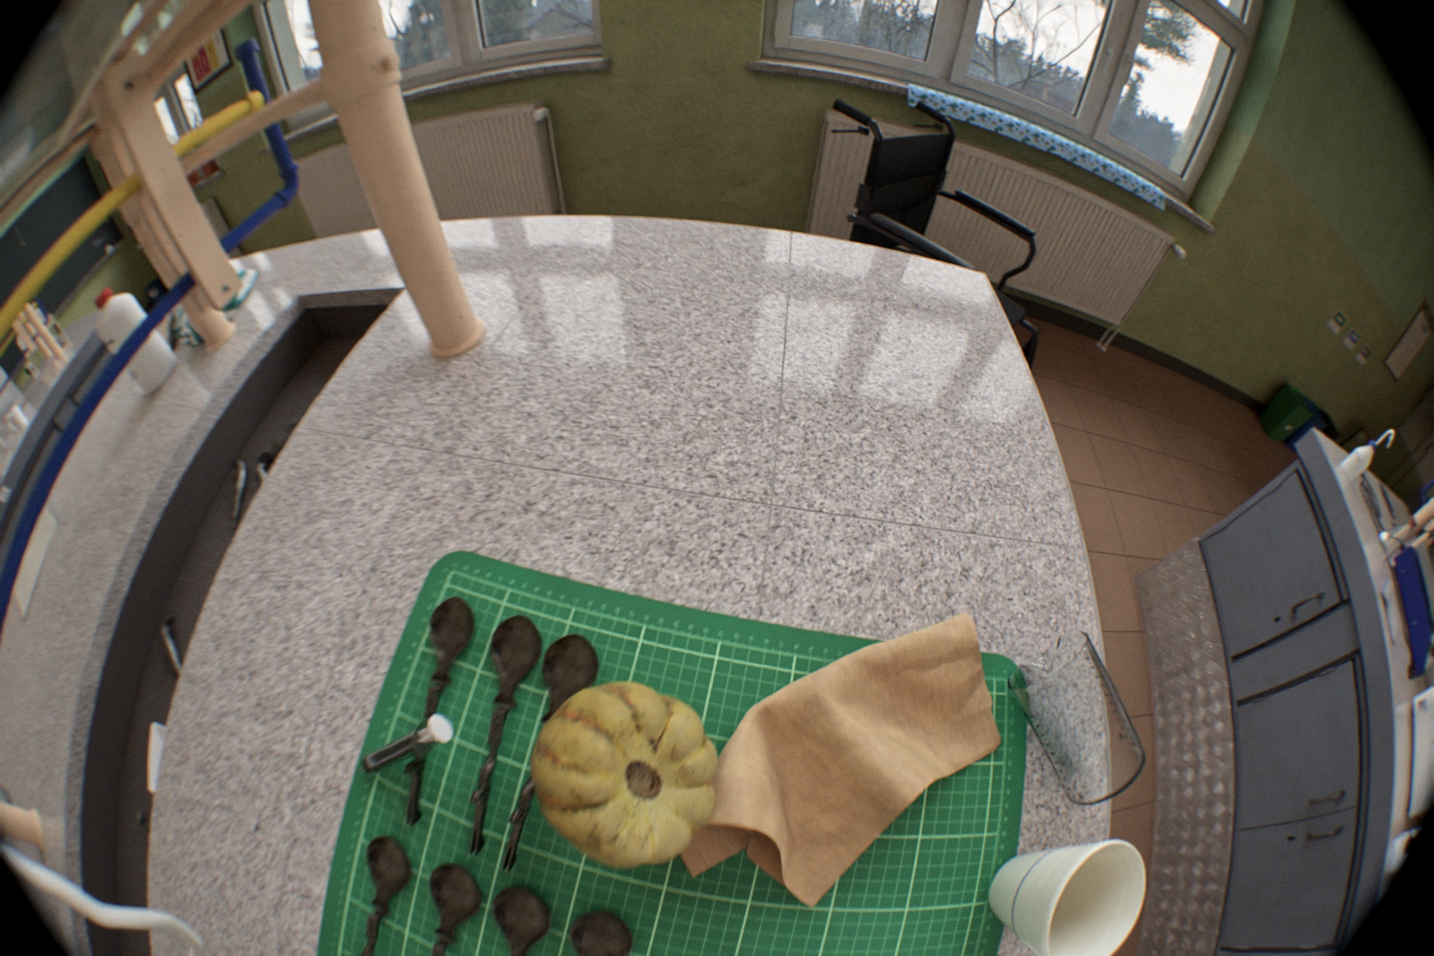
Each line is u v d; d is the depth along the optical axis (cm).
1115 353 193.3
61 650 17.0
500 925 17.0
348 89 19.4
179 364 46.3
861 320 47.5
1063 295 173.7
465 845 20.0
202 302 30.2
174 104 111.1
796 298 49.2
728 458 36.6
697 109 154.3
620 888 19.5
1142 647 105.6
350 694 24.6
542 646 27.7
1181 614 93.5
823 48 135.7
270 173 171.3
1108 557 125.0
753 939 17.8
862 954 16.8
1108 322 186.8
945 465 36.8
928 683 25.2
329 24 14.7
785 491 35.1
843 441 37.9
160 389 43.1
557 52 149.0
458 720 24.5
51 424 54.0
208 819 15.8
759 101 147.7
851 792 20.6
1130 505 137.2
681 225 58.7
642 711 18.8
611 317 46.5
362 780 21.2
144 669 28.0
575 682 26.5
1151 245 133.7
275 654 25.2
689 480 35.4
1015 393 42.4
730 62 135.2
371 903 16.2
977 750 23.6
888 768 19.5
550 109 151.9
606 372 41.8
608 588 30.4
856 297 50.0
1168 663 93.6
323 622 27.3
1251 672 59.2
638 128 164.2
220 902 11.8
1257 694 55.2
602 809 15.7
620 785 16.9
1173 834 62.4
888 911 18.3
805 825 21.6
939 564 31.7
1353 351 95.8
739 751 22.4
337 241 63.2
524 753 23.8
